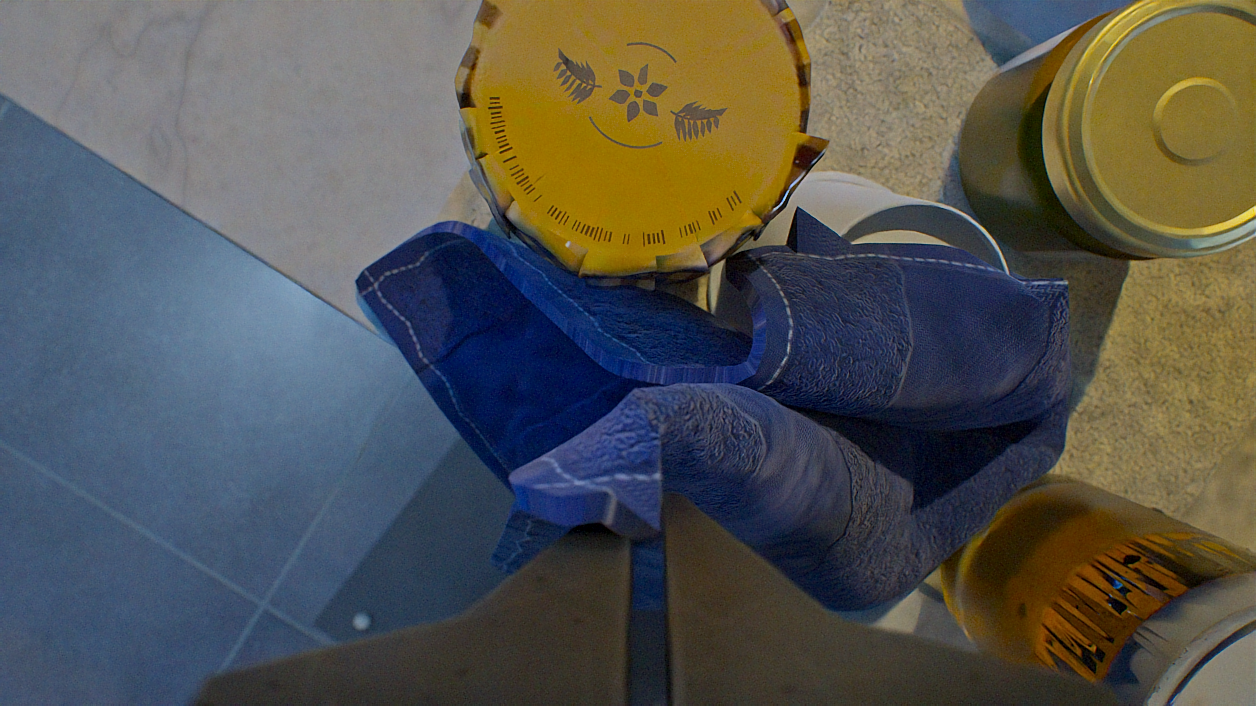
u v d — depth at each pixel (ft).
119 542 3.843
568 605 0.304
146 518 3.830
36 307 3.728
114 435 3.789
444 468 3.754
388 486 3.808
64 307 3.728
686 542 0.361
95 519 3.832
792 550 0.710
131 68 0.997
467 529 3.784
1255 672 0.632
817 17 0.972
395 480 3.805
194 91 1.000
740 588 0.316
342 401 3.767
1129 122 0.747
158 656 3.902
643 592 0.980
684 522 0.385
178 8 0.989
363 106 1.000
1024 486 0.953
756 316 0.611
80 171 3.663
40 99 1.002
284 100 1.000
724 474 0.518
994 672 0.256
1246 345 1.012
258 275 3.708
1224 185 0.753
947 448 0.933
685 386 0.476
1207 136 0.747
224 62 0.996
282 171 1.009
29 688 3.922
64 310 3.729
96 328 3.737
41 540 3.844
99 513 3.829
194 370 3.755
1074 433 1.025
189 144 1.006
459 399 1.027
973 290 0.679
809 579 0.779
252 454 3.795
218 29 0.992
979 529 0.938
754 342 0.603
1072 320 1.010
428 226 0.968
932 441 0.933
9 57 0.996
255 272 3.706
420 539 3.790
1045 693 0.246
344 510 3.821
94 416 3.780
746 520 0.607
